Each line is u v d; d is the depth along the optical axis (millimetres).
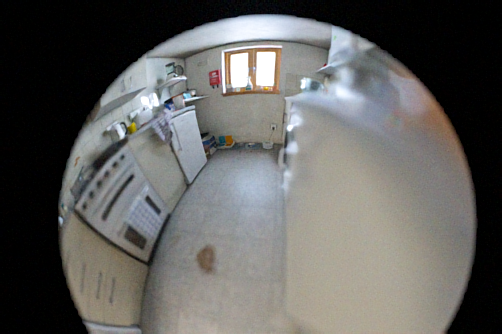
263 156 1720
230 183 1342
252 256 897
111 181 314
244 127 1788
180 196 1215
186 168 1149
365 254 119
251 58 696
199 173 1474
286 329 616
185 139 981
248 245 944
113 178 325
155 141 620
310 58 582
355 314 105
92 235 201
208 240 950
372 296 89
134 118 406
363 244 125
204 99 1240
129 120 414
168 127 659
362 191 131
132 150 426
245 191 1271
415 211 53
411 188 56
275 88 1149
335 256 193
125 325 264
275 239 980
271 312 683
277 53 610
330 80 762
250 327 619
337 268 179
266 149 1874
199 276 785
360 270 122
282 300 729
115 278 348
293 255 539
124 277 437
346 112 103
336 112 128
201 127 1713
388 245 84
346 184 170
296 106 614
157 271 753
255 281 797
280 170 1512
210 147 1684
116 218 400
